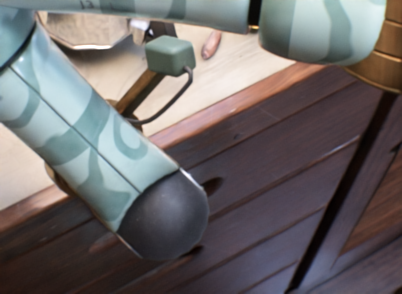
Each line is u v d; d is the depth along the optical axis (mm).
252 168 1025
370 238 1605
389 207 1513
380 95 1062
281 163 1062
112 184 577
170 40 620
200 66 911
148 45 620
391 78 437
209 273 1252
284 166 1075
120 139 574
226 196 1051
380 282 1730
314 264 1530
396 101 1110
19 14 523
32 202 801
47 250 907
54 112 550
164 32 857
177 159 861
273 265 1395
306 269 1542
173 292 1236
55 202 804
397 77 436
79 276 1007
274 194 1135
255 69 912
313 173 1152
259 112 876
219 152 945
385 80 439
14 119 550
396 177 1379
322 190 1228
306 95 904
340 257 1591
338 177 1221
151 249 600
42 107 546
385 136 1192
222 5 447
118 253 1014
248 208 1124
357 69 445
